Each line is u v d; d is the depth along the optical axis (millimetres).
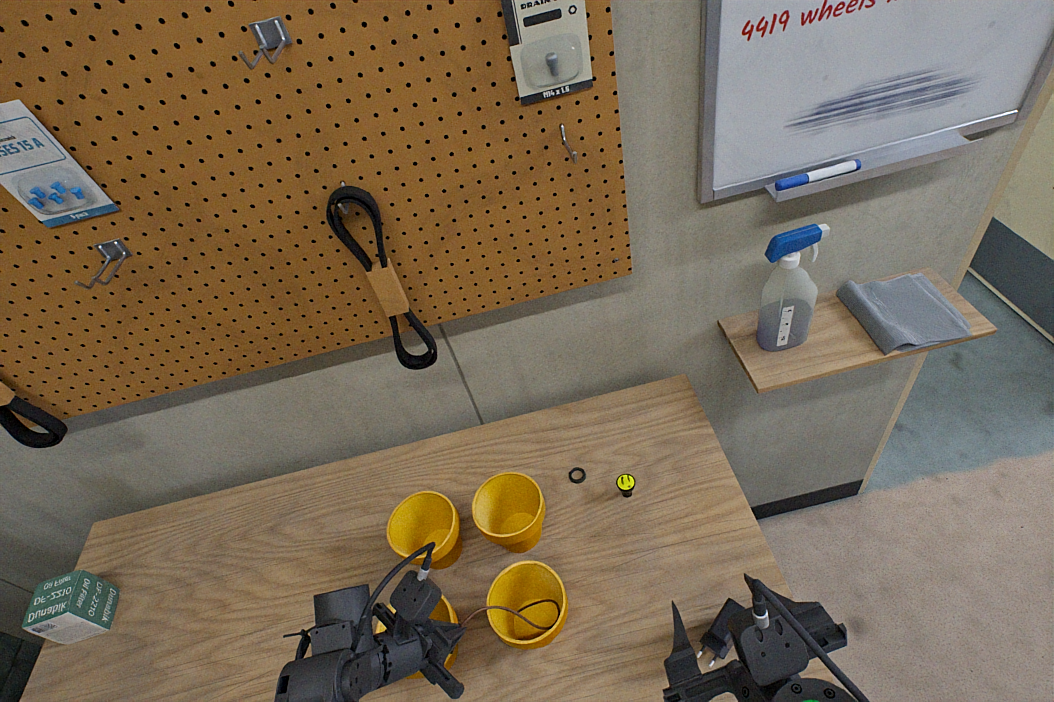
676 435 1132
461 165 801
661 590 942
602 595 953
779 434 1549
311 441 1244
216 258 837
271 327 942
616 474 1099
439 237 876
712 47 781
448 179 812
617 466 1110
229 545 1147
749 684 487
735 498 1024
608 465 1115
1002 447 1912
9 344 882
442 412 1249
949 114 924
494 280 952
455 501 1122
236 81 680
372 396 1177
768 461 1642
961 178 1037
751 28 777
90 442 1134
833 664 400
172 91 676
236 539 1154
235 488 1240
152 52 646
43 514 1265
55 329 877
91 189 733
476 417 1281
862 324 1103
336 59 681
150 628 1060
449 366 1154
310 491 1200
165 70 660
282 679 575
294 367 1086
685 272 1084
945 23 819
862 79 856
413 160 784
